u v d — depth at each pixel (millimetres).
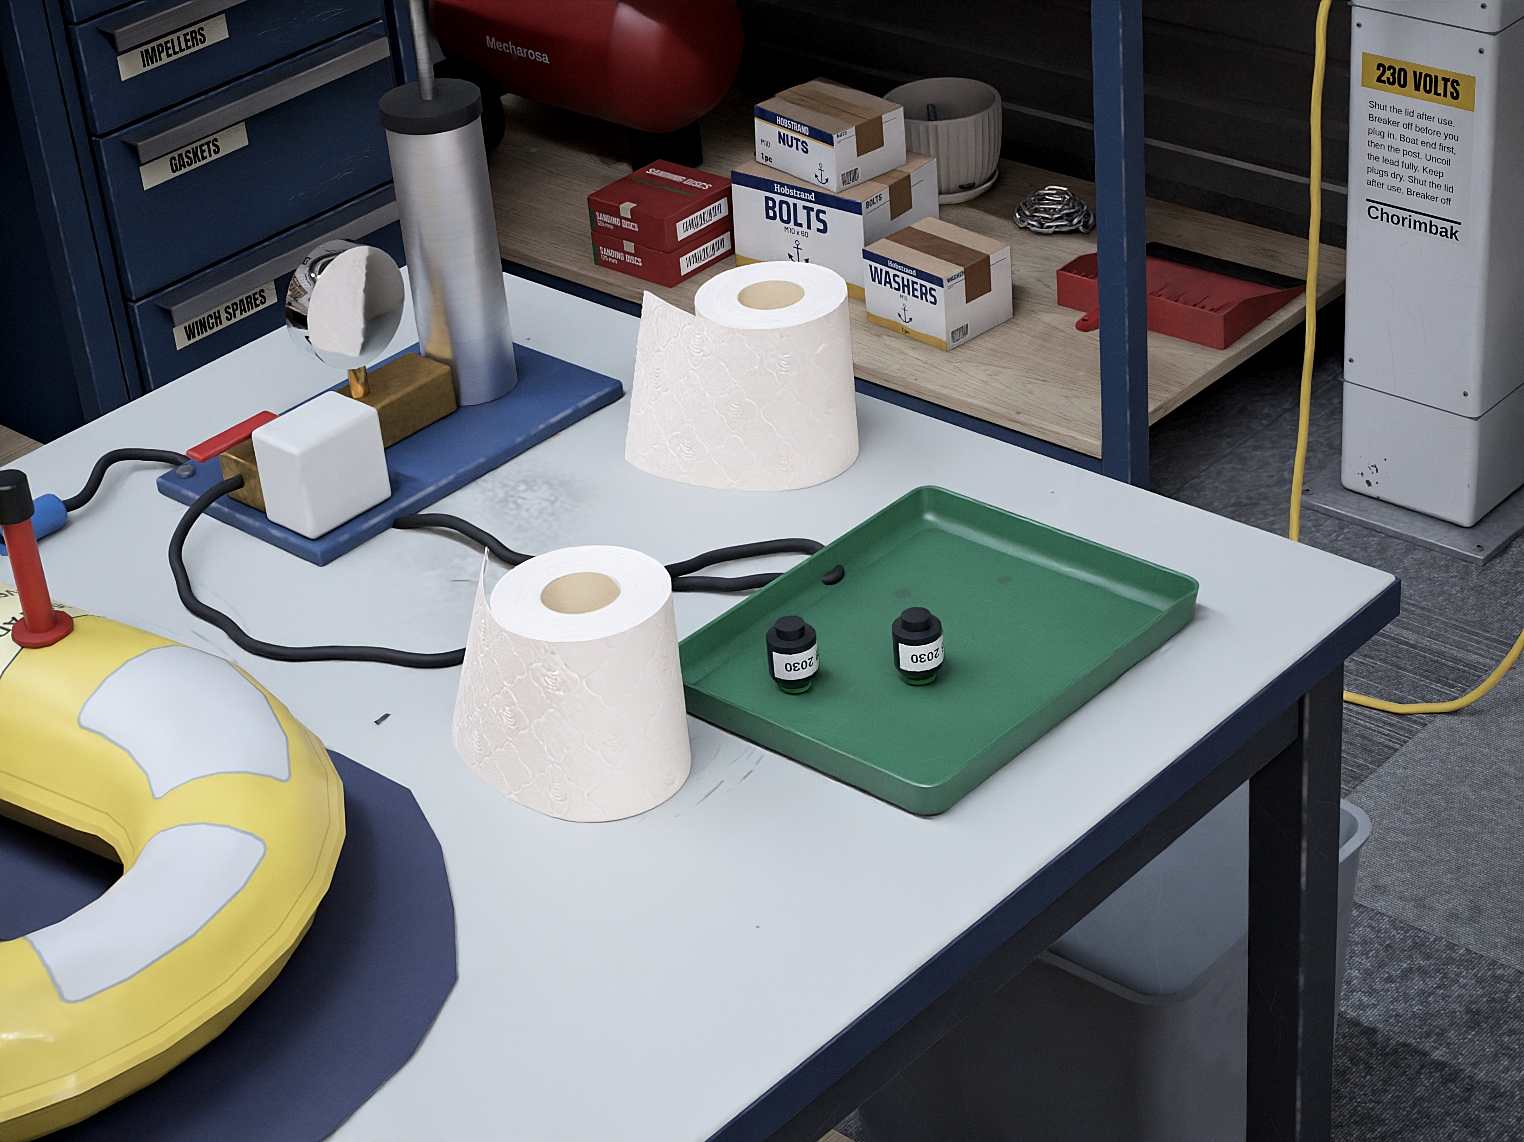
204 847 1324
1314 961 1737
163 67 3191
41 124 3108
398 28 3449
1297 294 3609
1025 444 3419
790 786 1493
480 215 1804
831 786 1490
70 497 1823
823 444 1748
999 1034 2206
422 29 1755
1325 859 1706
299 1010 1359
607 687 1438
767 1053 1316
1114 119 3100
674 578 1663
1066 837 1437
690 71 3923
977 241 3588
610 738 1454
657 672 1453
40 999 1246
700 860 1445
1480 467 3309
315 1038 1341
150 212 3237
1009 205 3912
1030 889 1417
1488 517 3368
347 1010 1357
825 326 1713
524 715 1460
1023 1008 2167
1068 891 1499
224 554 1746
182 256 3290
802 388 1723
